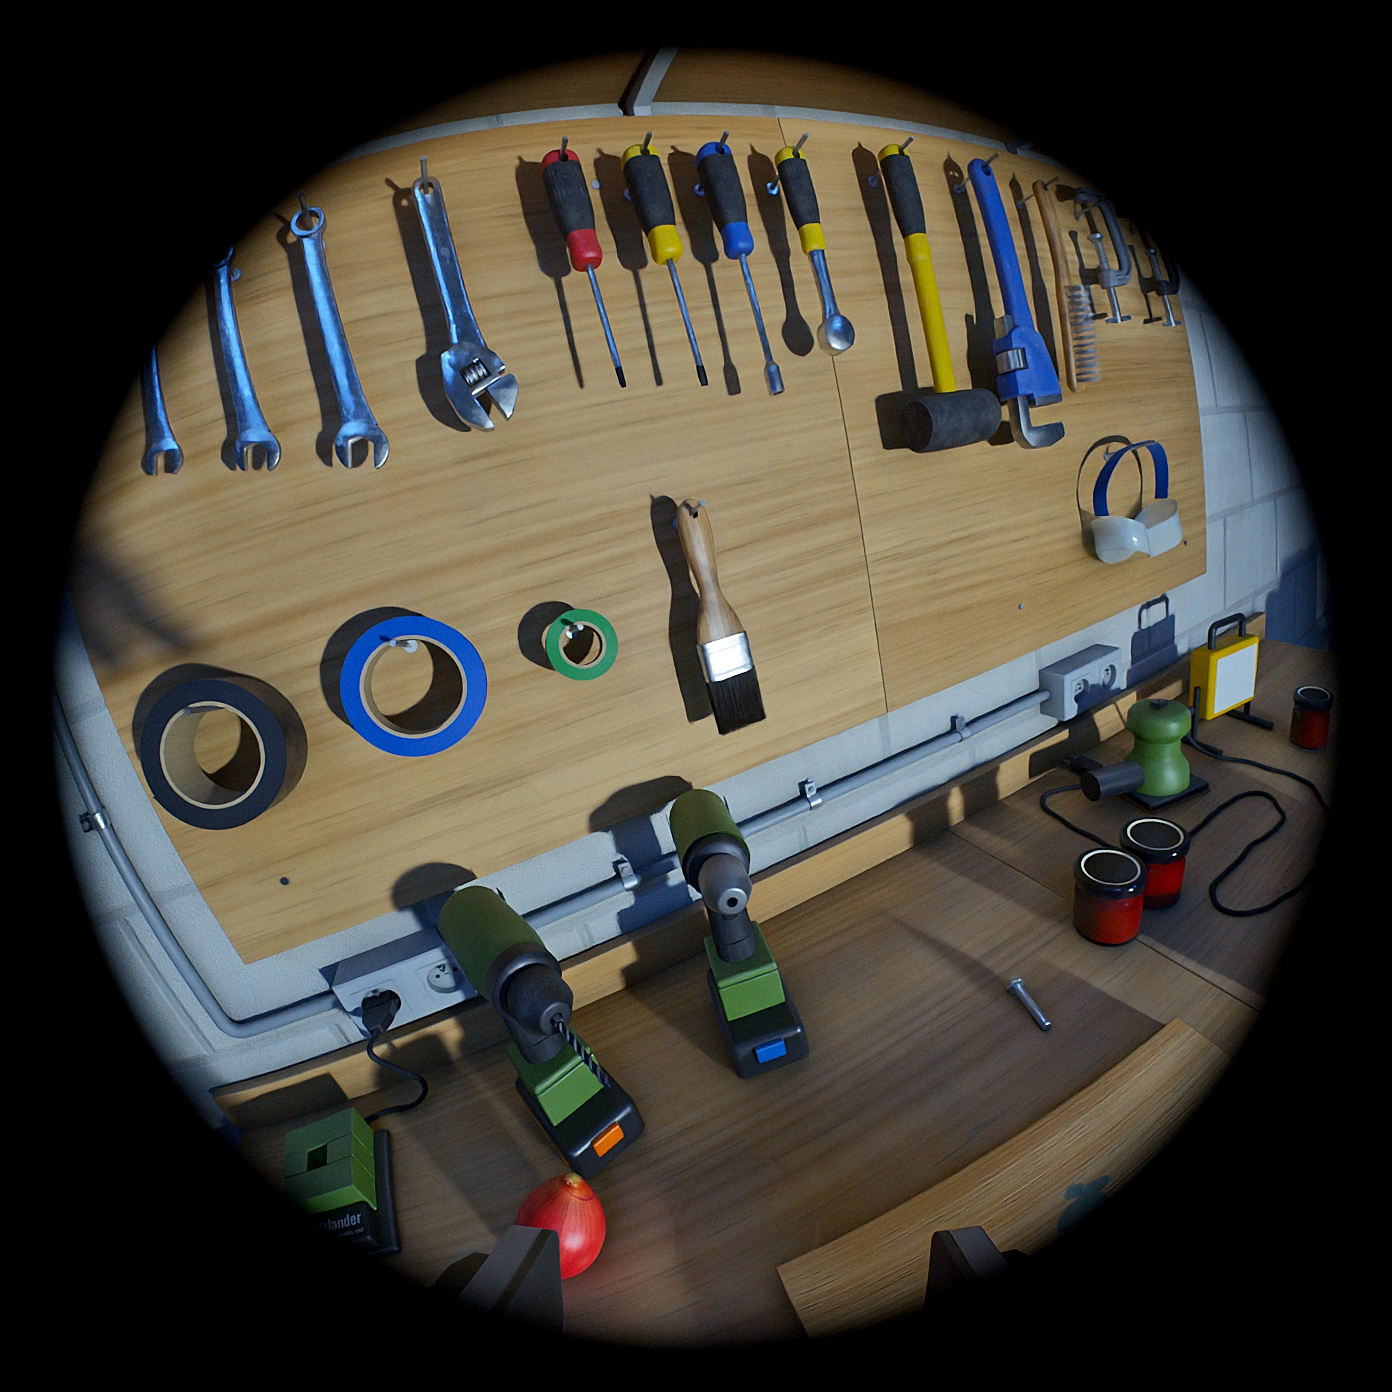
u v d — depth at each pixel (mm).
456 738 451
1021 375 572
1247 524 991
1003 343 572
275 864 479
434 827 526
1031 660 817
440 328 436
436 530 471
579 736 557
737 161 483
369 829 504
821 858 725
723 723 547
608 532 523
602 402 496
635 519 529
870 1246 339
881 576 641
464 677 450
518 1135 503
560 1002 363
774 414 554
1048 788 820
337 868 501
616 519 523
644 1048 575
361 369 422
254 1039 538
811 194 462
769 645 609
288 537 431
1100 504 696
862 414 588
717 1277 354
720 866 446
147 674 410
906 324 583
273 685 450
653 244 429
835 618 631
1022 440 604
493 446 472
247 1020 532
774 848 722
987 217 539
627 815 594
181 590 408
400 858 520
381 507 452
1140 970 498
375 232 398
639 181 411
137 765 419
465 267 430
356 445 434
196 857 452
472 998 620
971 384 629
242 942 481
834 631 635
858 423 589
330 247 389
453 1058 604
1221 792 690
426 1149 500
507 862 559
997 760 821
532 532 500
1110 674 839
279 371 400
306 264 353
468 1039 605
